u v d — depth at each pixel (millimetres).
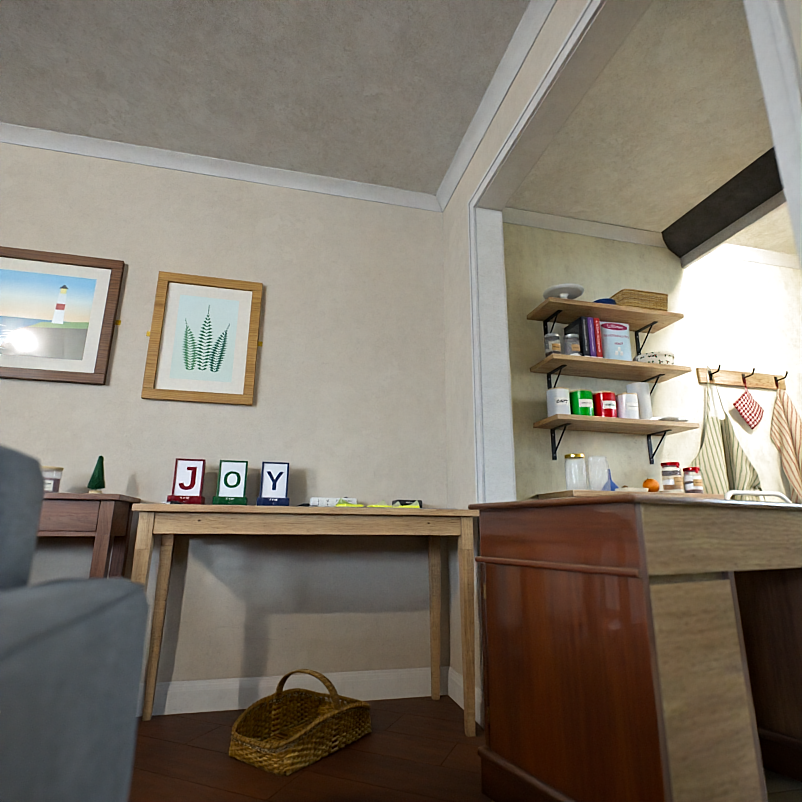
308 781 1413
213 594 2060
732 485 2791
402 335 2546
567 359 2464
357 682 2095
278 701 1747
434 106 2162
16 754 349
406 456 2397
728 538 1167
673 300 3029
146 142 2378
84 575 1969
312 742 1519
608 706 1032
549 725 1159
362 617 2174
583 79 1634
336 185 2629
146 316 2268
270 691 2011
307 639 2102
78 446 2074
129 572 2008
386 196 2697
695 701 998
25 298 2153
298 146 2395
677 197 2737
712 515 1157
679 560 1068
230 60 1957
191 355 2261
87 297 2215
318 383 2381
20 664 360
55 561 1958
